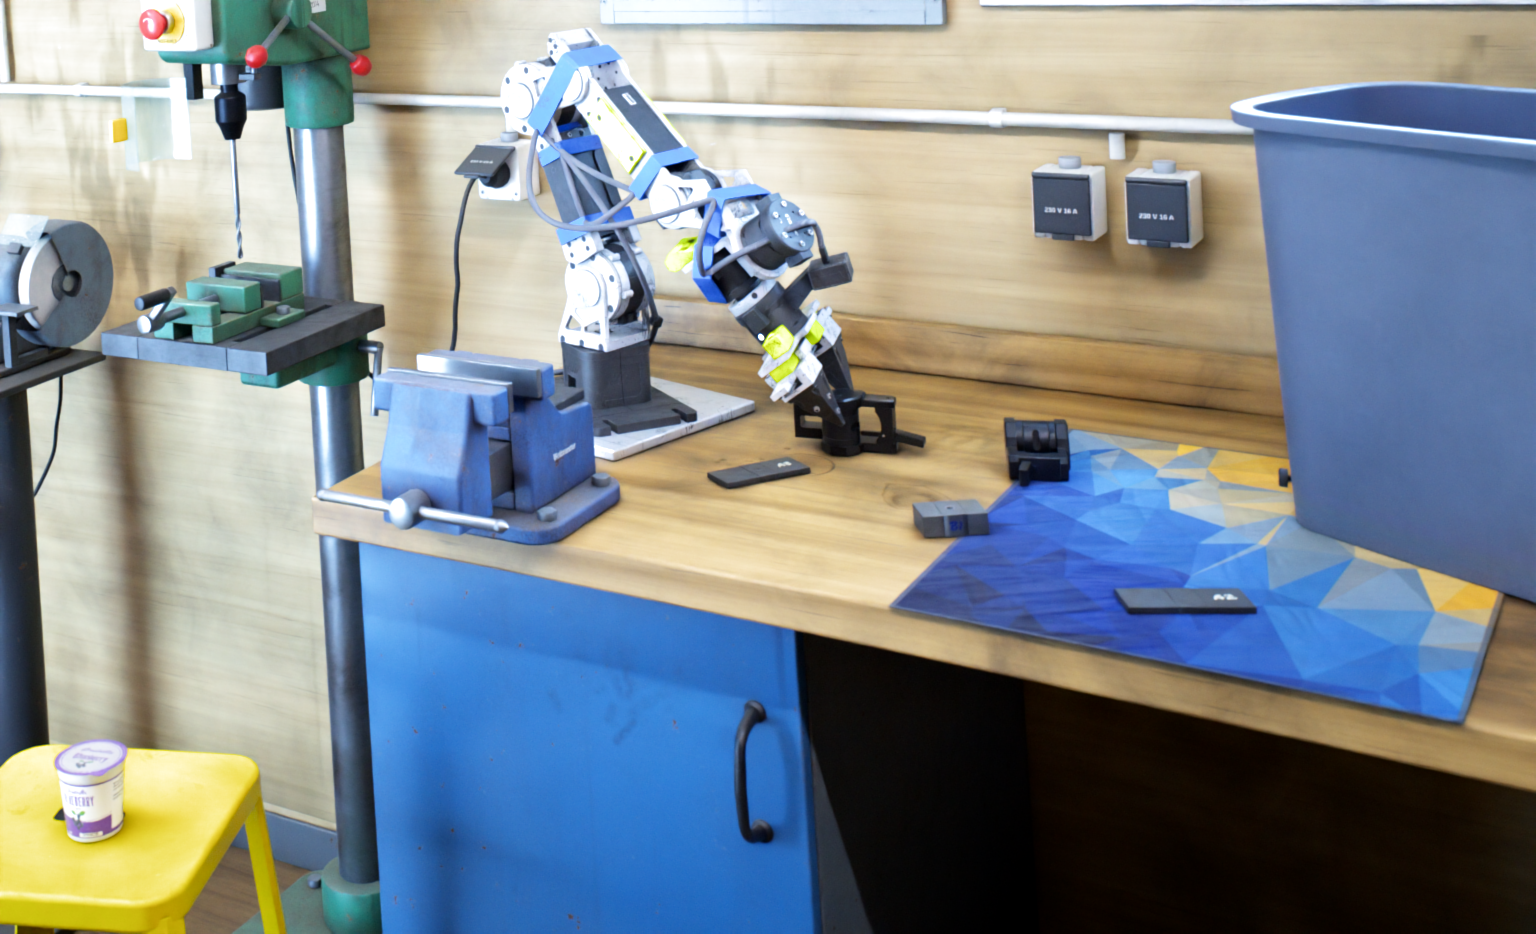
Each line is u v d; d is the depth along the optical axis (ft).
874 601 5.571
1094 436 6.890
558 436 6.359
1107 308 7.412
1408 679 4.974
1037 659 5.311
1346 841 7.163
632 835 6.298
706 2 8.155
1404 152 5.490
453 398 5.972
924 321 7.821
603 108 7.118
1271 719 4.994
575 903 6.451
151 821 6.139
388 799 6.857
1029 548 5.897
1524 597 5.420
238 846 10.219
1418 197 5.477
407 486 6.004
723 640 6.034
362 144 9.337
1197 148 7.170
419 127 9.134
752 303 6.800
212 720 10.280
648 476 6.708
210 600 10.206
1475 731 4.742
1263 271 7.092
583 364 7.270
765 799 6.011
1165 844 7.522
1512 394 5.351
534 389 6.129
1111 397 7.341
